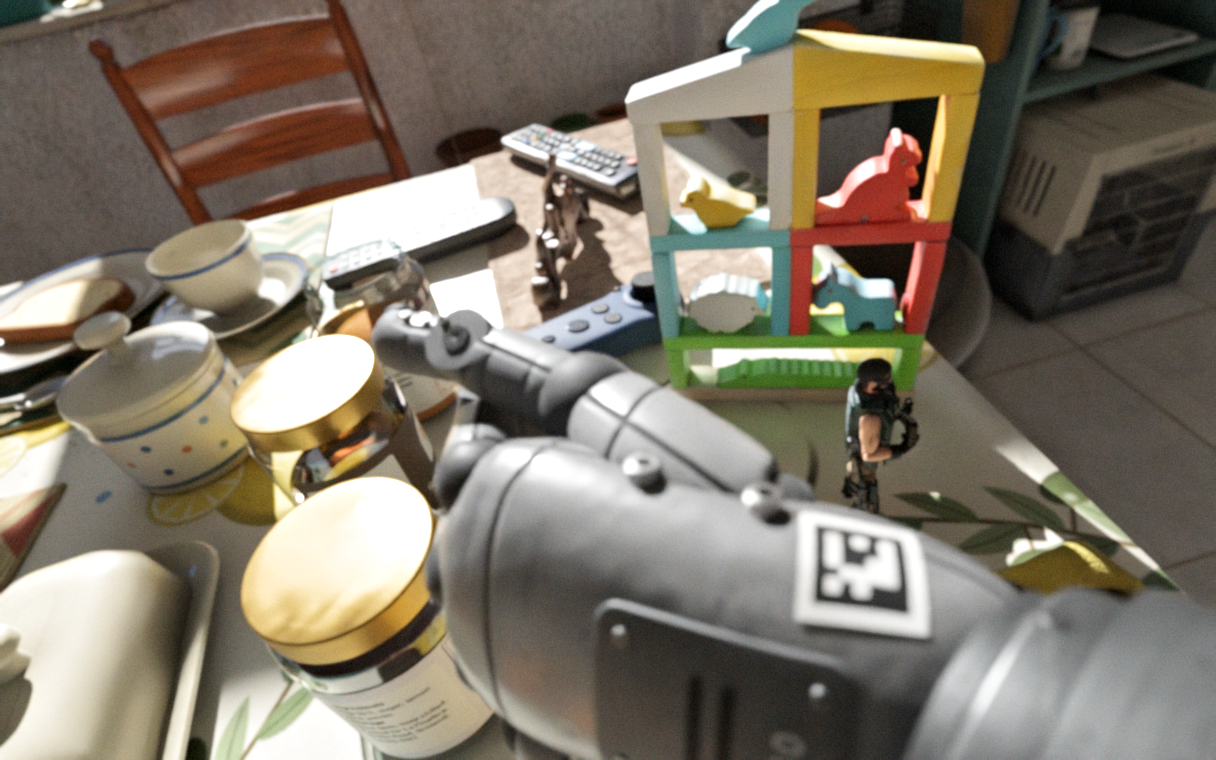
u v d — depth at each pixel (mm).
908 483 331
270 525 384
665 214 312
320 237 656
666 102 274
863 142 1541
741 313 349
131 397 369
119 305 588
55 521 418
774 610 91
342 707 224
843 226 300
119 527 404
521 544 110
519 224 604
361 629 200
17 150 1347
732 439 114
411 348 152
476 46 1424
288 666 314
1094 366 1373
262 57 985
